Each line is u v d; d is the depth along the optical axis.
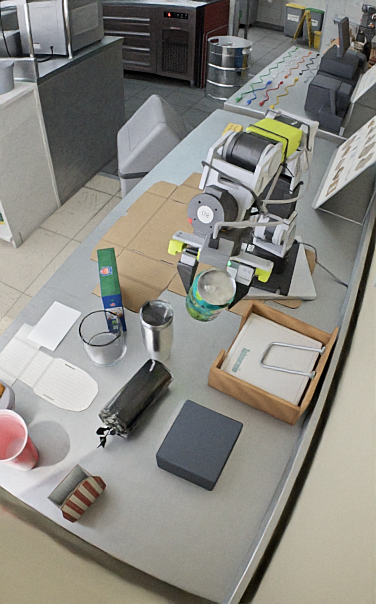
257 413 0.788
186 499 0.683
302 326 0.837
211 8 3.030
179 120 1.755
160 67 3.544
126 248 1.041
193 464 0.652
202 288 0.630
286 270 0.977
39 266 2.200
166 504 0.676
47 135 2.085
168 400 0.801
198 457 0.659
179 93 3.582
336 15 2.987
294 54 2.110
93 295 0.950
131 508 0.669
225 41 3.263
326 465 0.553
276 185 0.767
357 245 1.084
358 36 2.355
